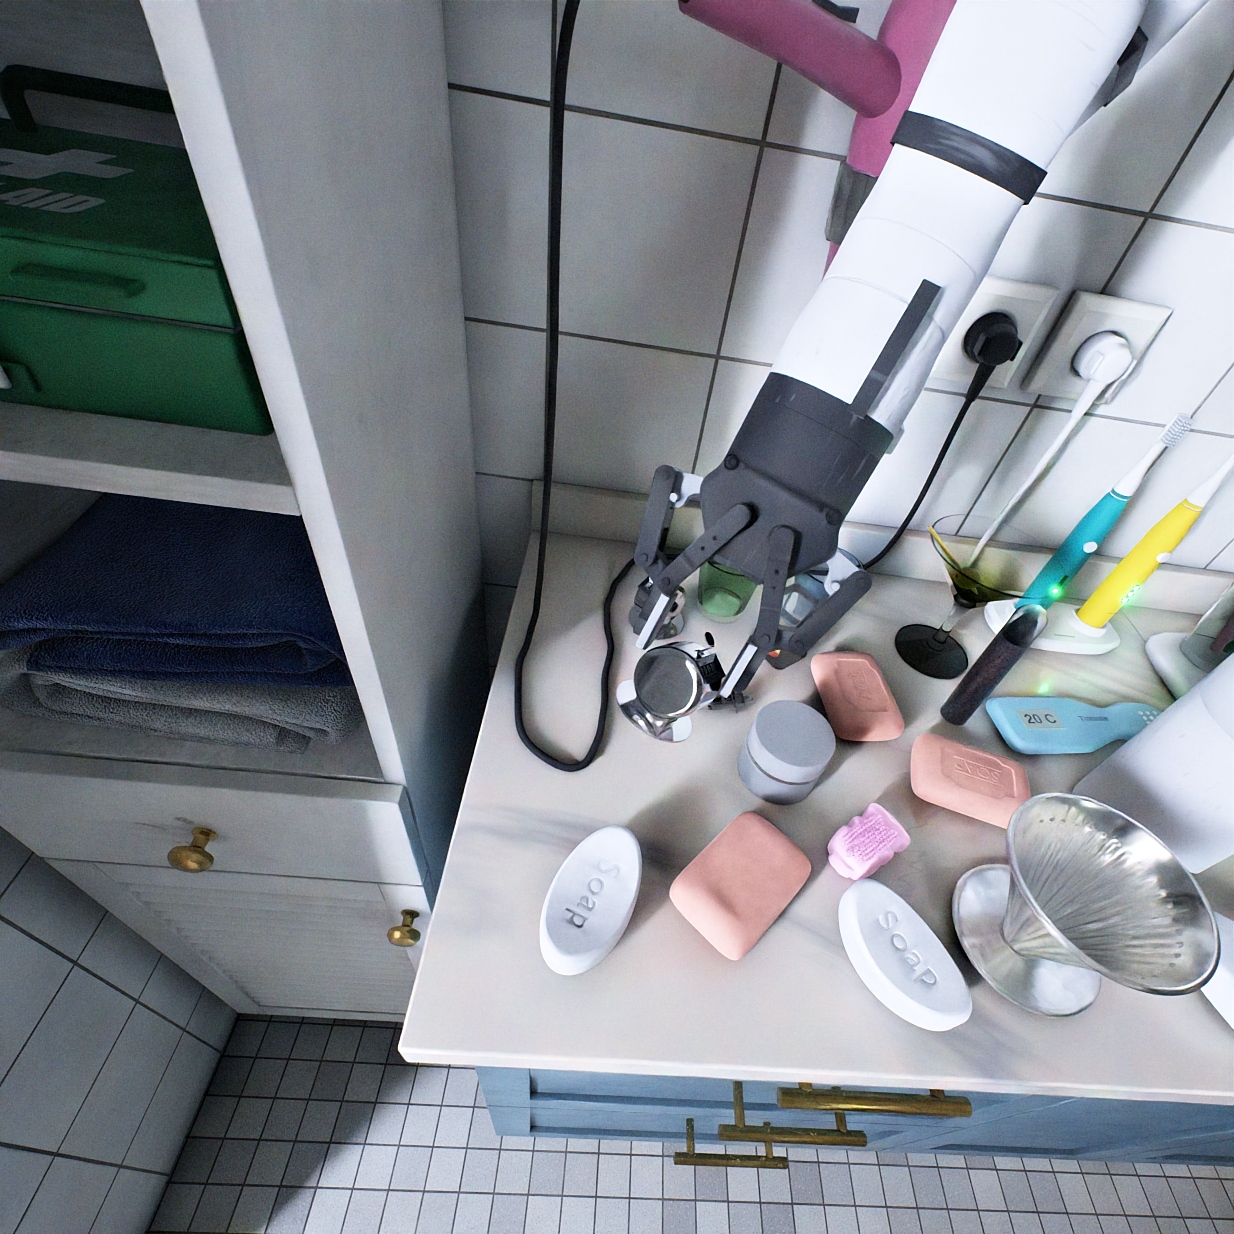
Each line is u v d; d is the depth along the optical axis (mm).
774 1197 985
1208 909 361
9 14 395
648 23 405
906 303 284
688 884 401
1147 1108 687
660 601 366
